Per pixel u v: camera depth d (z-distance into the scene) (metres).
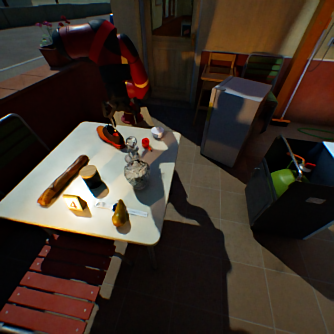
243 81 1.697
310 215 1.086
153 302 1.094
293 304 1.107
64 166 0.945
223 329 1.014
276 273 1.230
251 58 2.180
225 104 1.555
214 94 1.563
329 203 0.970
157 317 1.043
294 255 1.321
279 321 1.046
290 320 1.051
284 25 1.996
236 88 1.558
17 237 1.357
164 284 1.164
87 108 2.060
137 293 1.125
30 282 0.797
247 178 1.876
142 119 1.550
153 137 1.162
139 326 1.013
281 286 1.175
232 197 1.690
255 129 2.590
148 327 1.011
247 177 1.886
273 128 2.625
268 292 1.149
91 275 0.824
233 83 1.649
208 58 2.391
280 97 2.448
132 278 1.183
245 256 1.306
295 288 1.169
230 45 2.236
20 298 0.754
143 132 1.201
